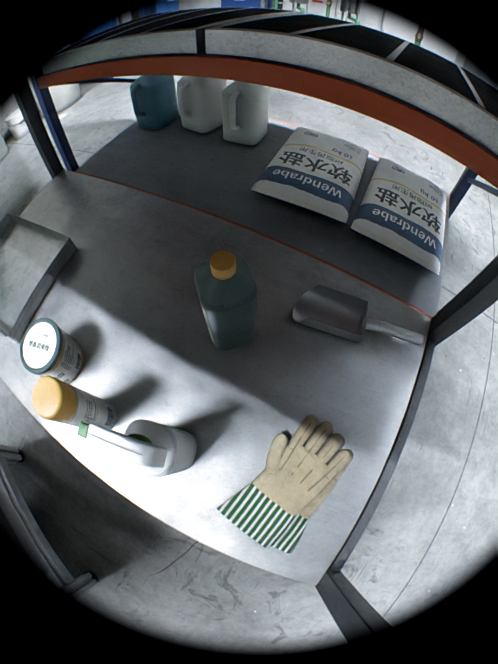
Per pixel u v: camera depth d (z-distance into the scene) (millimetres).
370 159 975
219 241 685
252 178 889
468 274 933
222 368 569
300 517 455
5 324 576
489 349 815
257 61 361
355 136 1236
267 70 370
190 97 851
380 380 568
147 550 562
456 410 734
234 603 507
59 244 674
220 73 403
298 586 536
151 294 625
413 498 635
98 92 1536
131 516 599
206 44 361
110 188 762
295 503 452
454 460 673
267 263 664
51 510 568
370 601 498
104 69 442
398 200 781
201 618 475
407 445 698
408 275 767
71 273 643
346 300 605
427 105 310
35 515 549
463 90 285
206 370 566
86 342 576
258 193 861
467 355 805
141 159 934
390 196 784
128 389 543
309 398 551
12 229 704
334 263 768
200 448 507
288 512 443
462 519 590
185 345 584
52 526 546
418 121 332
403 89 309
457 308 502
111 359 565
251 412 538
